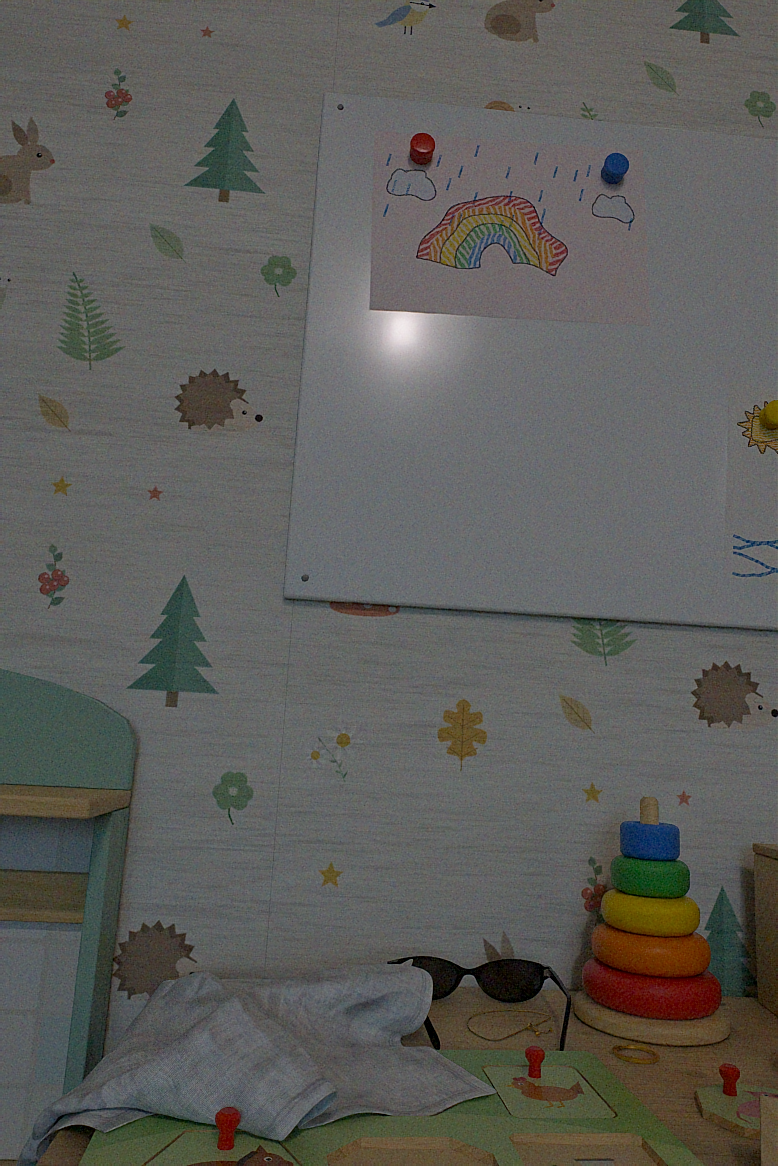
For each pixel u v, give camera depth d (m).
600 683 0.820
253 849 0.766
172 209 0.879
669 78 0.959
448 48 0.943
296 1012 0.545
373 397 0.845
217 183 0.889
